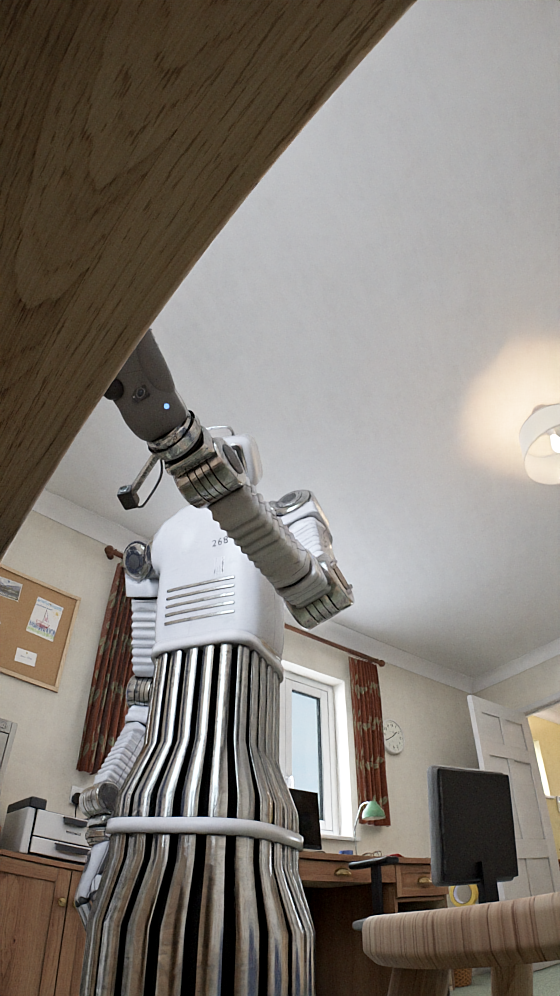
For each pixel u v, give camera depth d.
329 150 1.698
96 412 2.564
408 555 3.343
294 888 0.693
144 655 1.172
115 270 0.277
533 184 1.730
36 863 1.542
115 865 0.675
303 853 1.966
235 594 0.993
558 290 2.037
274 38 0.194
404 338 2.251
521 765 3.744
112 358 0.319
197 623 0.985
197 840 0.683
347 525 3.140
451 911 0.220
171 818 0.690
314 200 1.835
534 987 2.017
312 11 0.185
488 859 1.589
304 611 0.782
